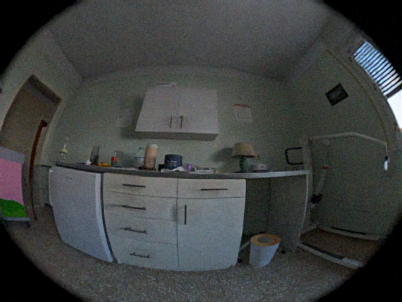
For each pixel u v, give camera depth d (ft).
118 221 1.882
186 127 3.680
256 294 0.630
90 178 1.942
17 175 0.999
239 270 1.672
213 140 4.409
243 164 3.693
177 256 1.762
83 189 1.855
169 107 3.830
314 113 4.090
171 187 2.189
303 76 4.138
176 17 2.366
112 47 3.440
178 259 1.785
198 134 3.804
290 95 5.509
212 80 5.328
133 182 2.148
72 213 1.636
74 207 1.695
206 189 2.092
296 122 5.109
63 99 4.098
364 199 1.416
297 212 2.483
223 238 1.962
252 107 5.051
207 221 2.055
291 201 2.854
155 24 2.632
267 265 1.656
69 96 4.516
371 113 1.340
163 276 1.415
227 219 2.089
